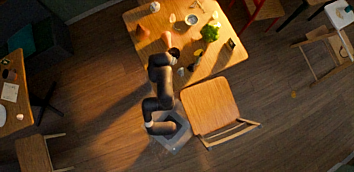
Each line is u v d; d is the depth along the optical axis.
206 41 1.278
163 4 1.388
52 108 1.979
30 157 1.487
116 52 2.120
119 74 2.075
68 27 2.199
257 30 2.135
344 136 1.875
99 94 2.041
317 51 2.078
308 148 1.876
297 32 2.126
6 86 1.306
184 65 1.303
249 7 1.695
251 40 2.113
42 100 1.948
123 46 2.130
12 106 1.278
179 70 1.191
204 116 1.531
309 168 1.832
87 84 2.064
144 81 2.055
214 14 1.363
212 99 1.553
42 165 1.474
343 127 1.896
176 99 2.002
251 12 1.686
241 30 1.948
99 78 2.072
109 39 2.150
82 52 2.132
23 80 1.314
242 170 1.867
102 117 1.997
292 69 2.044
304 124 1.928
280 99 1.988
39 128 1.984
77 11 2.050
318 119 1.931
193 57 1.311
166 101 0.935
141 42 1.338
